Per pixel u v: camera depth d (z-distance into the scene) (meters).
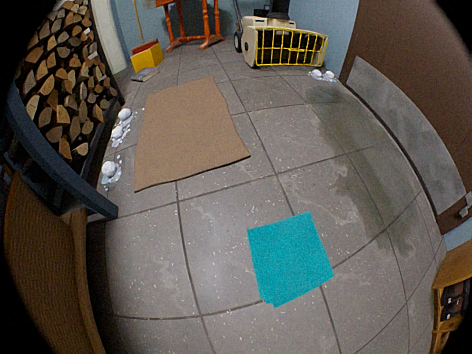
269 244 0.363
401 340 0.143
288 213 0.409
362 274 0.312
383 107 0.577
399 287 0.263
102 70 0.453
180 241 0.369
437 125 0.284
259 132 0.554
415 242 0.327
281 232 0.377
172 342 0.230
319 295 0.300
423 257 0.288
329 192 0.439
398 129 0.525
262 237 0.372
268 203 0.424
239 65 0.879
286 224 0.385
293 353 0.223
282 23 0.703
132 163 0.492
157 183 0.441
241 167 0.480
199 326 0.264
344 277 0.316
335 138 0.552
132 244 0.353
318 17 0.731
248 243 0.372
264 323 0.273
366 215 0.397
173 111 0.622
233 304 0.297
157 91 0.729
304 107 0.643
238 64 0.889
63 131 0.281
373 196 0.429
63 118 0.245
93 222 0.371
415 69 0.290
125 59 1.142
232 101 0.654
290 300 0.298
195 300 0.298
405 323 0.180
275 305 0.293
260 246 0.361
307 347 0.229
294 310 0.286
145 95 0.741
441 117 0.248
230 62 0.912
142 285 0.300
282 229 0.380
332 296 0.294
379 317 0.231
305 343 0.236
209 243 0.370
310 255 0.346
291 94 0.695
